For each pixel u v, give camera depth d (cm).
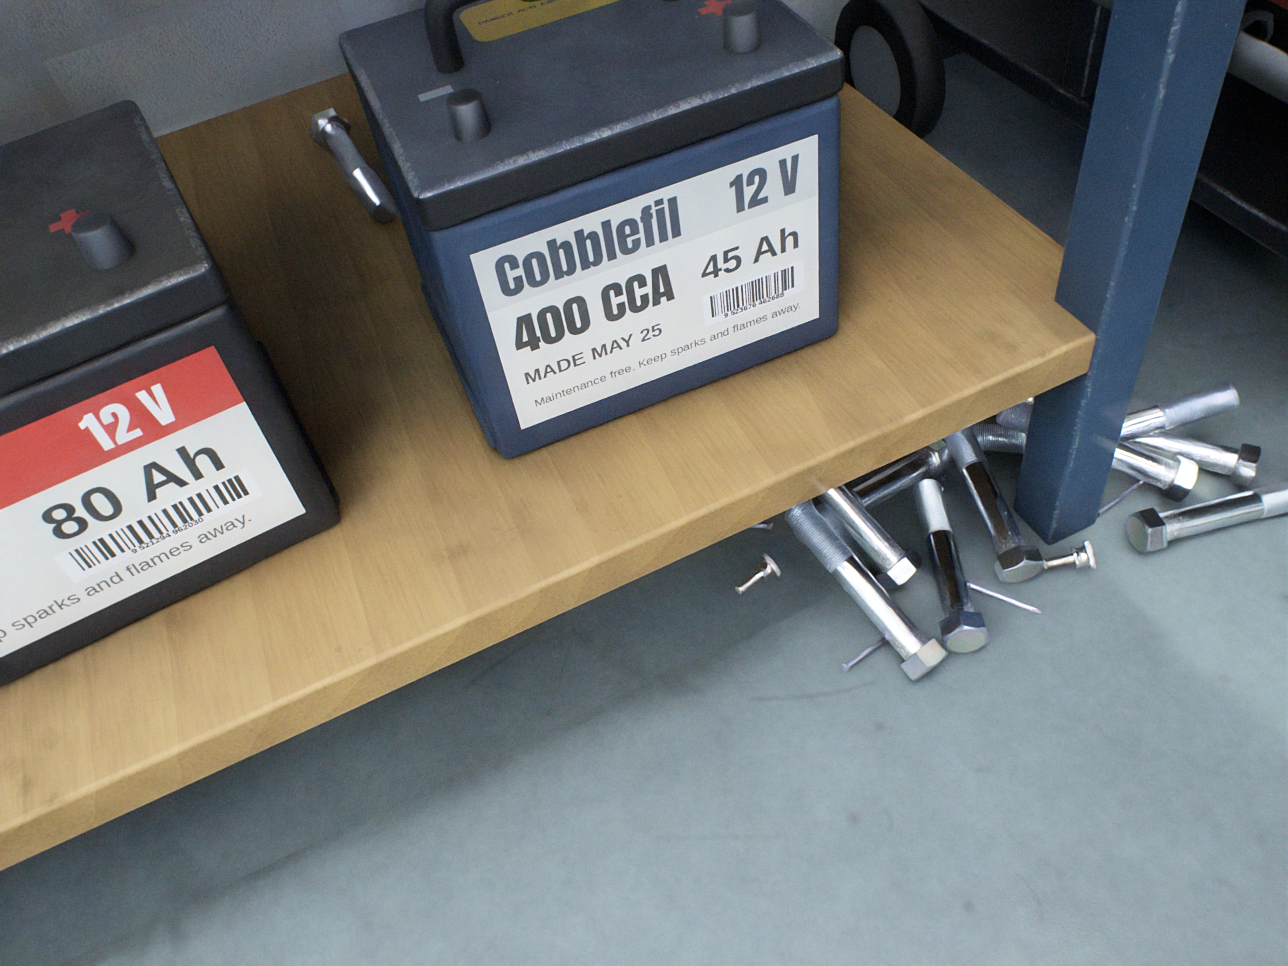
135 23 88.6
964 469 75.6
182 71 92.4
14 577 50.3
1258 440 77.9
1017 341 60.9
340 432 63.2
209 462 51.6
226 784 70.5
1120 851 60.4
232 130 88.5
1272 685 65.6
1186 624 69.1
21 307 45.1
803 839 63.2
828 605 73.5
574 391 57.9
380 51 56.0
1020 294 63.4
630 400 60.0
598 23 54.9
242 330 48.4
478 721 71.1
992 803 63.1
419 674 54.4
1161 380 82.9
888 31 97.9
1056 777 63.6
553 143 48.1
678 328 57.7
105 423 47.7
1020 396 61.2
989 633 70.5
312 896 64.8
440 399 63.9
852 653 70.8
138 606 54.9
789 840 63.2
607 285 53.9
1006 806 62.9
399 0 96.2
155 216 48.4
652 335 57.3
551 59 53.1
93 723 52.1
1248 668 66.6
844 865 61.9
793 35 51.6
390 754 70.4
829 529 70.8
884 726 67.2
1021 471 73.4
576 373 57.1
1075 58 85.1
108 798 50.6
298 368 67.5
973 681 68.4
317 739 71.8
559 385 57.2
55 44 87.2
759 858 62.8
